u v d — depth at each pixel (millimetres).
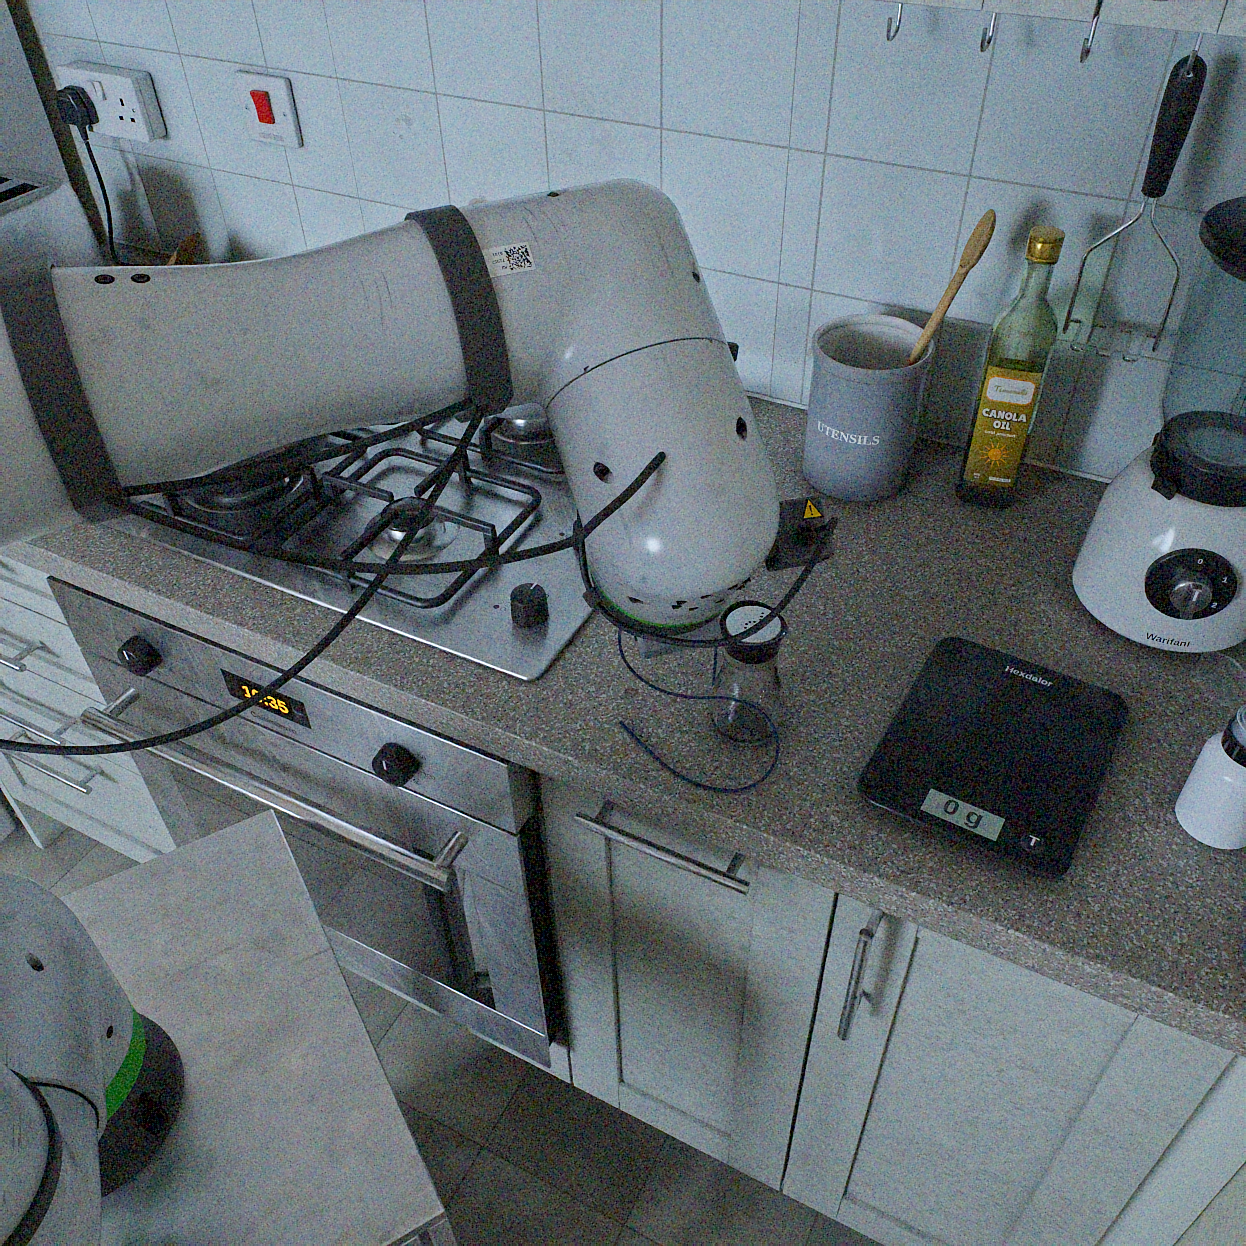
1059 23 979
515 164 1329
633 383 539
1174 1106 907
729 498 533
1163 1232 1070
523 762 977
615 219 552
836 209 1177
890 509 1189
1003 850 838
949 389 1242
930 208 1130
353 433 1283
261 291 512
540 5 1193
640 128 1225
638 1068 1376
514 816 1045
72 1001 707
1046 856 833
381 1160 836
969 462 1159
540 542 1150
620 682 1004
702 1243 1481
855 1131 1192
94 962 764
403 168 1410
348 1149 842
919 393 1133
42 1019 679
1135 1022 866
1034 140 1046
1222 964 784
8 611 1408
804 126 1139
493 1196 1530
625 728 958
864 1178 1268
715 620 737
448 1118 1612
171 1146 847
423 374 537
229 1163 837
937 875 844
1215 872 841
